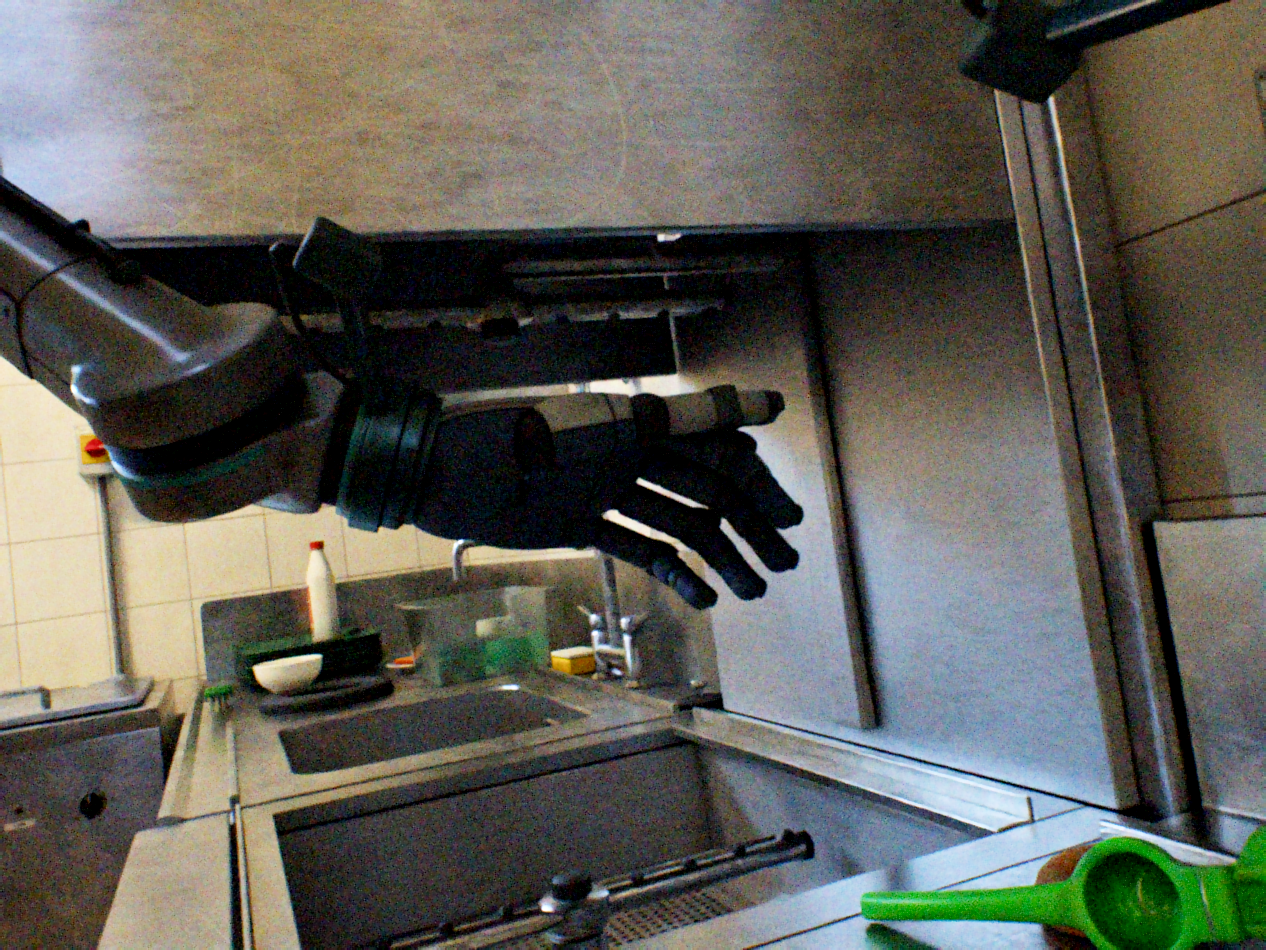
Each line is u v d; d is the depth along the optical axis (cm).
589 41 67.2
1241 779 70.0
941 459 89.3
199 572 277.4
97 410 37.6
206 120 58.0
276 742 155.6
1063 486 77.0
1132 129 79.1
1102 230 77.5
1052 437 77.4
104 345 38.9
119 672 265.5
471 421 41.3
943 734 92.7
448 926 87.4
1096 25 25.3
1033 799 80.5
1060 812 76.7
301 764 169.7
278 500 40.8
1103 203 77.8
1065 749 79.1
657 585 160.9
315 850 111.4
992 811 78.4
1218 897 48.5
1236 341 72.9
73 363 39.5
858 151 73.8
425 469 40.4
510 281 95.9
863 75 74.8
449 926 87.5
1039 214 79.4
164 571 274.4
